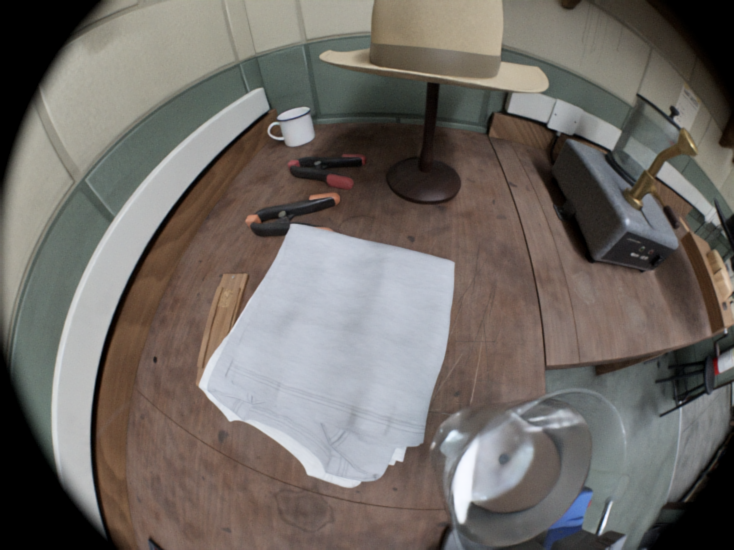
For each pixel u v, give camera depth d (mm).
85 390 88
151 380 203
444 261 266
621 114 308
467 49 141
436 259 268
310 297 258
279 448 181
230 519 115
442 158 439
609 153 286
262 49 359
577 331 236
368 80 449
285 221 326
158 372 212
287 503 144
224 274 293
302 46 366
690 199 315
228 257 320
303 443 182
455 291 279
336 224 344
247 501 137
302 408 196
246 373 208
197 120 300
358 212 356
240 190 414
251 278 297
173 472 133
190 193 322
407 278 257
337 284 272
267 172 441
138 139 187
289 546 106
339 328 236
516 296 270
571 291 268
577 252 305
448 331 232
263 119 482
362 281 269
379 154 450
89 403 87
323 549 110
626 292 257
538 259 300
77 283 117
